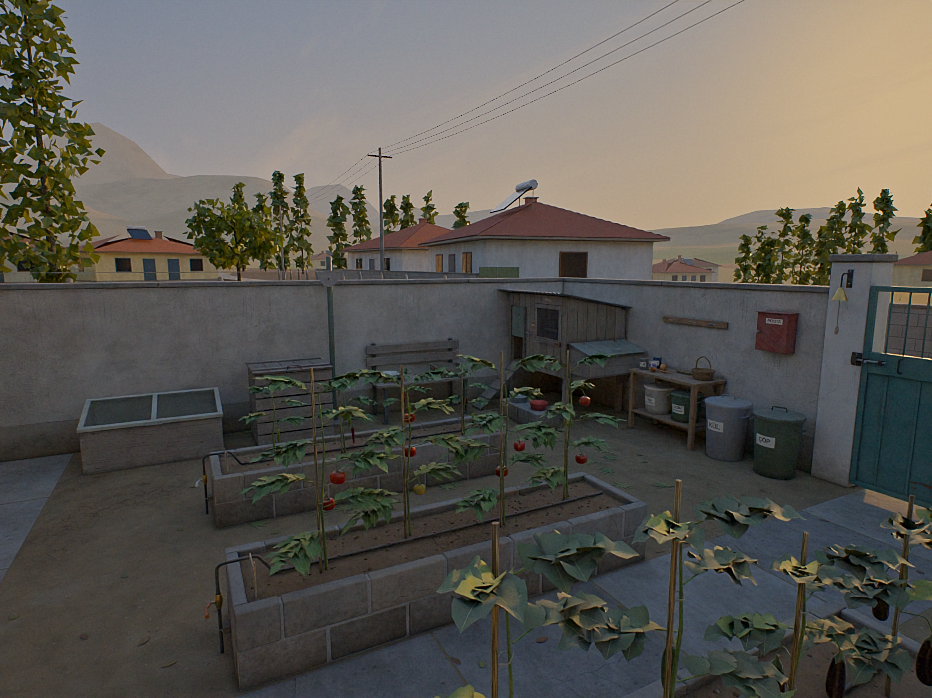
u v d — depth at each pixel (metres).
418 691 2.295
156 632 2.662
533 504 3.347
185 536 3.603
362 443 4.492
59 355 5.050
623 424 6.148
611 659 2.482
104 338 5.193
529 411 5.976
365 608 2.502
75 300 5.050
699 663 1.351
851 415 4.334
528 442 5.520
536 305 6.581
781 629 1.541
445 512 3.238
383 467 2.545
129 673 2.395
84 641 2.598
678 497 1.226
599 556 1.005
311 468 3.933
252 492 3.763
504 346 7.266
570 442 5.521
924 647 1.798
